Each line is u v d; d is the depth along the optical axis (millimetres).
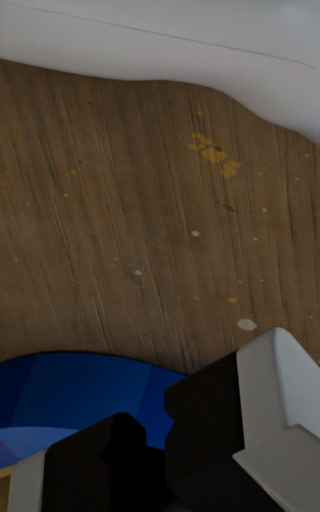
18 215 325
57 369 356
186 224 313
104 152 303
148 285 333
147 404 346
